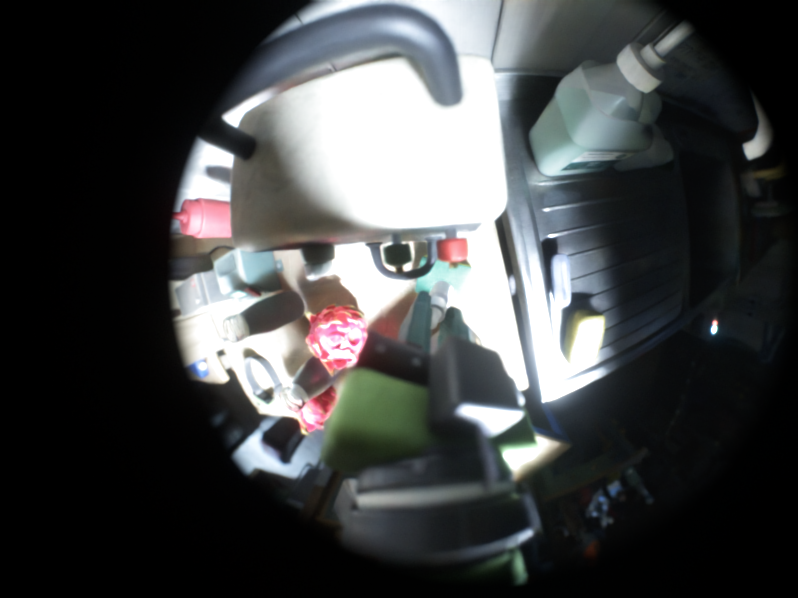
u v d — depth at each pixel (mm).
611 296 328
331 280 265
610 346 347
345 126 62
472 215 82
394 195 71
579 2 84
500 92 225
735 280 429
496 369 72
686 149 311
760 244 414
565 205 287
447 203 76
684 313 375
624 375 1551
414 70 63
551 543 1337
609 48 143
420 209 75
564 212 291
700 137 317
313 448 1199
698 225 564
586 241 304
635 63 77
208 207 91
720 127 269
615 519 1387
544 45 151
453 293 274
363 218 72
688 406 1189
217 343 211
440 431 51
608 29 113
